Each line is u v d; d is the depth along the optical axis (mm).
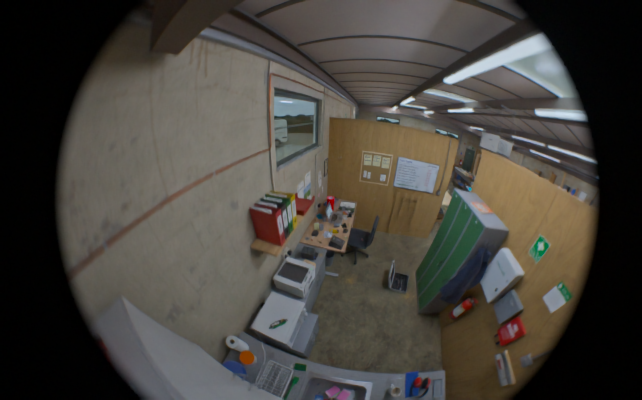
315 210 2988
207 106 604
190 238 648
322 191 3241
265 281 1507
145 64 188
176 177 534
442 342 1268
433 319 1679
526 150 3433
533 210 588
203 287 711
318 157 2666
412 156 2772
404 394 482
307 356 1250
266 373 676
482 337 685
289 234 1381
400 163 2899
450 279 1342
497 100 1447
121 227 255
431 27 569
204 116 610
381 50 1237
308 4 507
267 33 745
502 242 958
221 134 771
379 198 3374
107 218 194
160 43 152
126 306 157
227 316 893
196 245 690
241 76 747
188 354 268
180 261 567
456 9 280
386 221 3577
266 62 905
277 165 1594
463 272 1191
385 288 2378
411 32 732
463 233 1362
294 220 1449
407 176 2969
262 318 1093
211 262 804
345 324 1839
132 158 286
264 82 980
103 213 177
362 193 3433
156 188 428
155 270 402
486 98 1699
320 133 2593
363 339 1603
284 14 586
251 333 1193
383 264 2866
